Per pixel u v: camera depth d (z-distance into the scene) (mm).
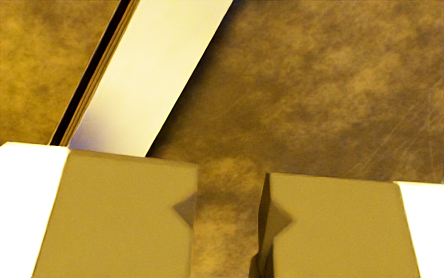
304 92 185
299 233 59
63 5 162
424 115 194
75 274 53
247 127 189
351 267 57
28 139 182
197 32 157
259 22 171
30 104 176
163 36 156
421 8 174
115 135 169
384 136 197
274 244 58
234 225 209
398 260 58
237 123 188
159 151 190
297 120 190
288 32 173
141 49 157
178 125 186
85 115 165
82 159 63
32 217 57
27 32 164
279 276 55
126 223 58
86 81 173
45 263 54
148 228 58
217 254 216
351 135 195
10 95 174
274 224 63
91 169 63
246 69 178
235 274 222
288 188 63
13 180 60
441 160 205
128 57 158
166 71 161
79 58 170
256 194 203
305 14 171
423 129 197
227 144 191
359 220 61
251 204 205
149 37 156
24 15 162
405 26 177
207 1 153
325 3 170
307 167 200
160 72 161
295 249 58
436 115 195
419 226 61
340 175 203
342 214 61
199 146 190
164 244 57
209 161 194
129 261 55
